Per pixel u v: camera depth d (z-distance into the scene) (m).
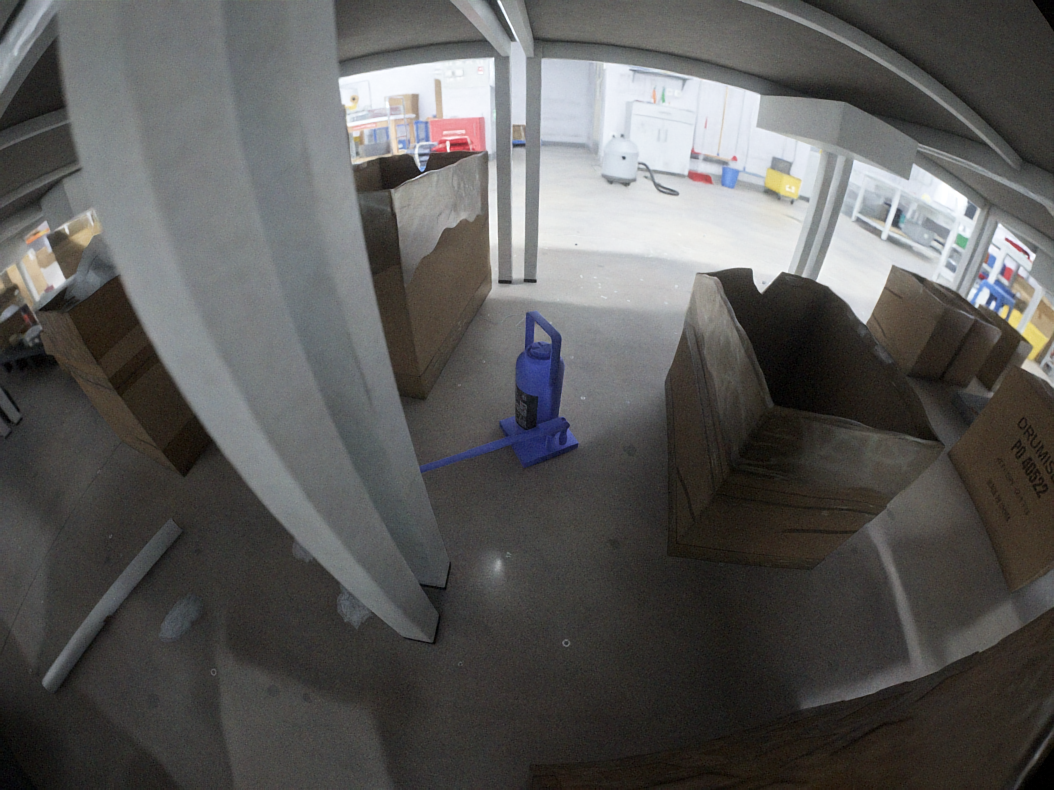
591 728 0.385
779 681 0.383
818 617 0.447
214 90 0.084
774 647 0.430
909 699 0.120
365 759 0.342
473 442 0.811
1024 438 0.336
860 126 0.485
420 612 0.416
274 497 0.198
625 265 1.545
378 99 5.793
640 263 1.571
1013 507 0.338
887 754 0.065
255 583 0.541
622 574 0.575
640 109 3.417
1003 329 0.743
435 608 0.539
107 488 0.648
